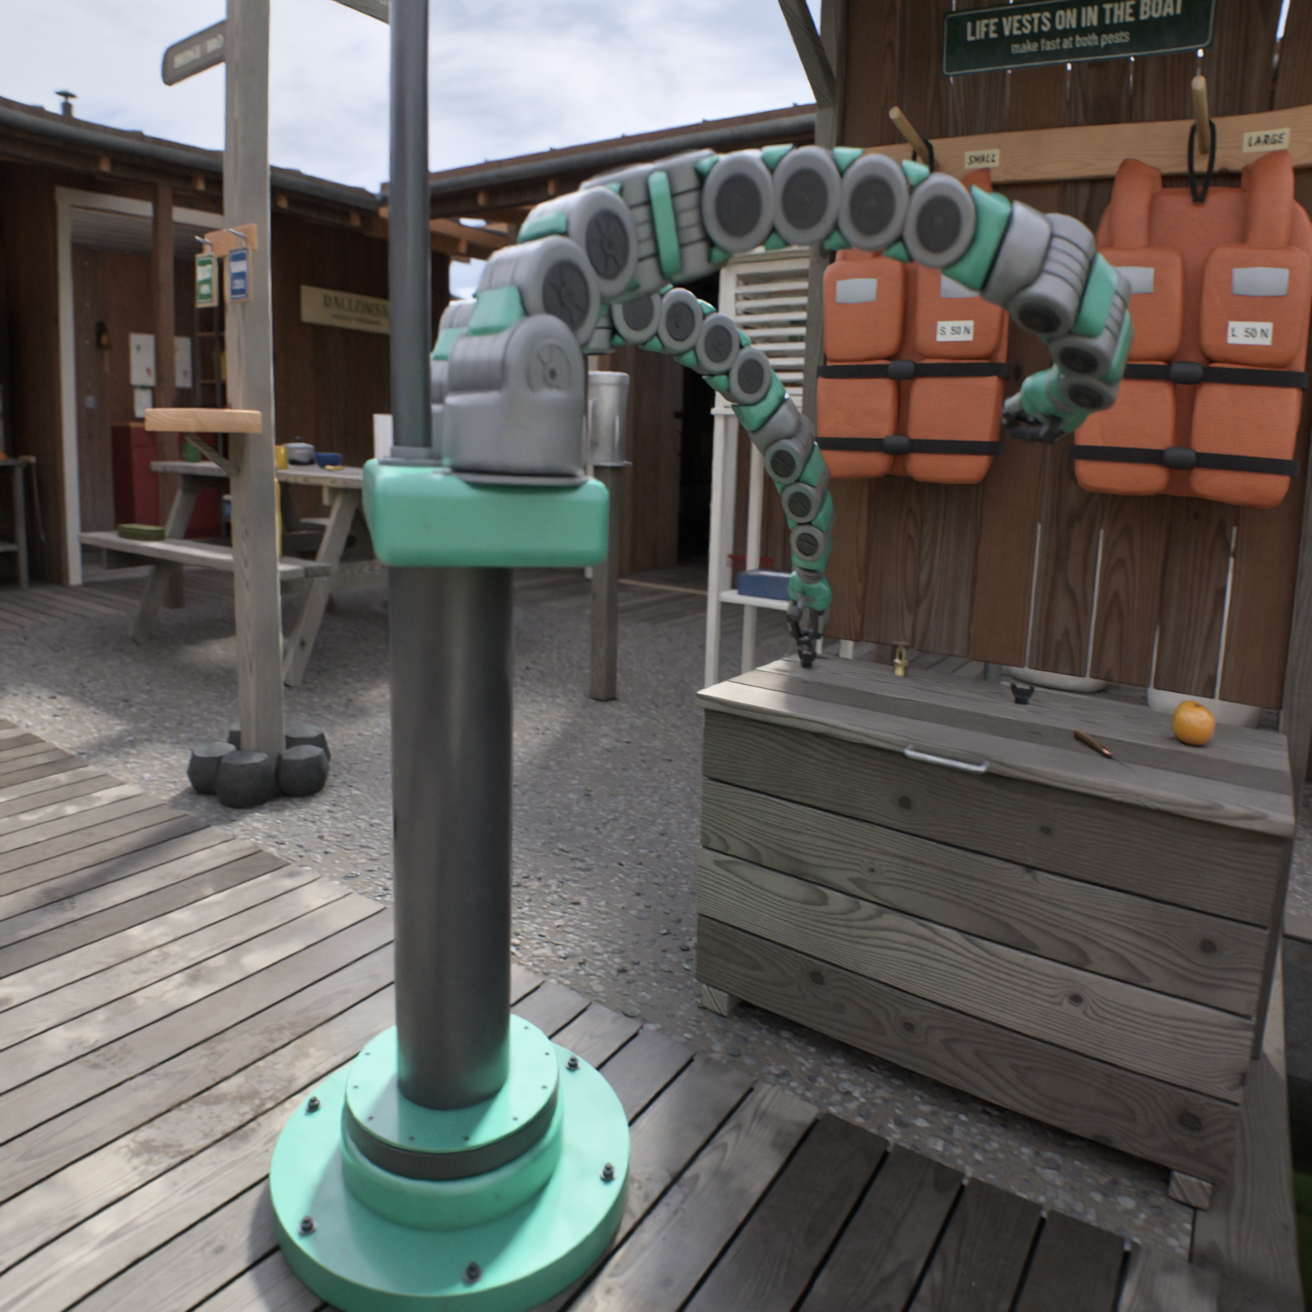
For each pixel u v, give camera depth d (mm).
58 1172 1341
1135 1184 1415
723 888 1783
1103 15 1683
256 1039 1691
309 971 1916
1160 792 1314
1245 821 1250
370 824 2653
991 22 1801
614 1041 1731
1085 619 1840
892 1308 1201
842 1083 1640
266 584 2806
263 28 2573
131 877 2268
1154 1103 1378
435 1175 1228
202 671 4233
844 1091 1623
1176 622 1747
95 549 8183
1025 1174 1443
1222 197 1543
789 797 1678
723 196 1051
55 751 3105
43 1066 1560
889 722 1603
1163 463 1601
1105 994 1405
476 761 1231
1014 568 1906
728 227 1061
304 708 3733
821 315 2048
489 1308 1154
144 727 3416
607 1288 1222
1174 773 1397
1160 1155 1379
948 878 1527
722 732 1743
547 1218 1261
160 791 2826
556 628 5533
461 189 6016
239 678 2857
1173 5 1615
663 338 1565
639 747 3409
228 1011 1768
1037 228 999
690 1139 1496
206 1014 1754
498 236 7746
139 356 8833
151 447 8663
